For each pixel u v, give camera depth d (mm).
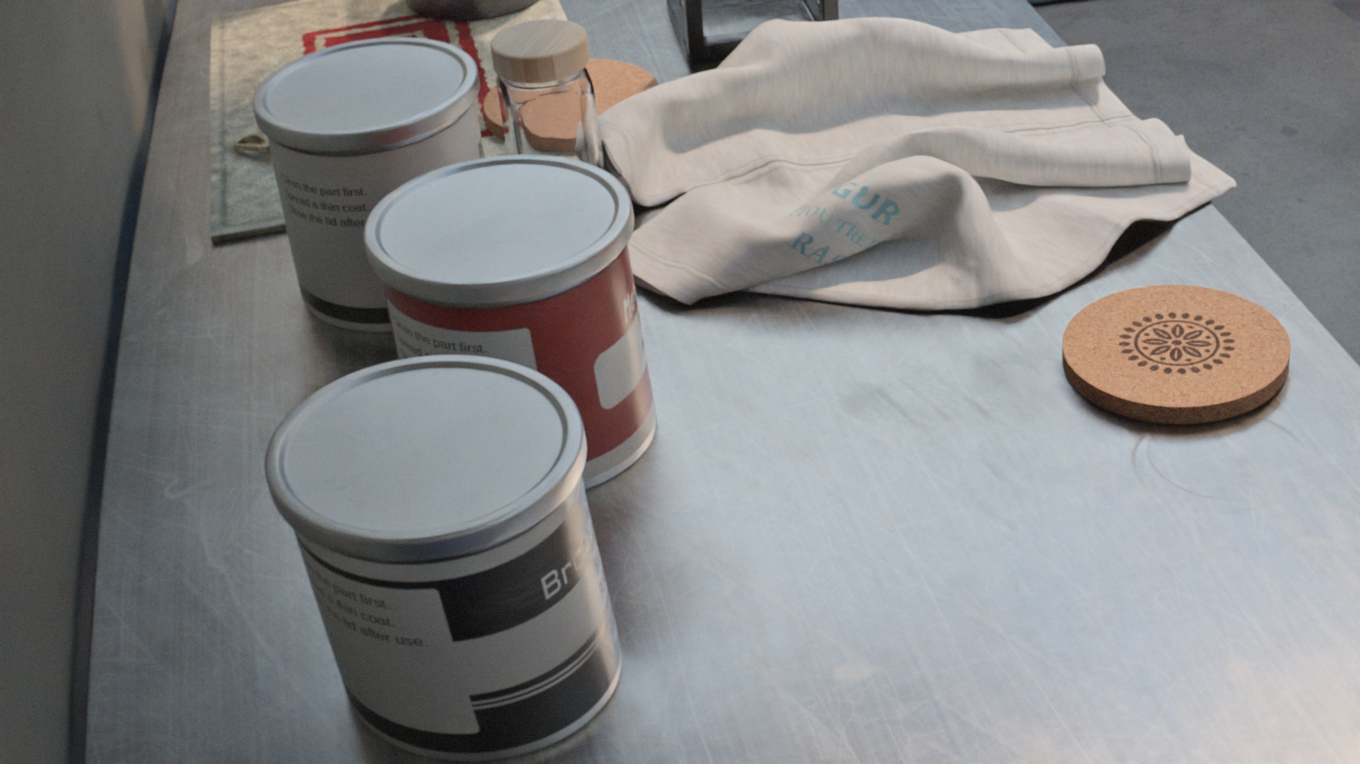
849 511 728
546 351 704
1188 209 941
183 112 1067
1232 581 683
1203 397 778
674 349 836
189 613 658
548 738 601
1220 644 651
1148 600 675
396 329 717
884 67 1043
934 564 697
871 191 883
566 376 713
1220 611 668
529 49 883
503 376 626
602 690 620
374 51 878
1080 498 733
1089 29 3183
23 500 635
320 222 822
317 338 842
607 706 623
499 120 1019
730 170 970
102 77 970
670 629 663
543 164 769
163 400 791
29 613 601
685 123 997
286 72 856
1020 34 1136
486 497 564
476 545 549
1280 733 606
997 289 858
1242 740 604
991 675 639
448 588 557
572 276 694
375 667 577
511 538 562
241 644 643
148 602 662
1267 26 3184
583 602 601
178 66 1129
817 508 730
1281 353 806
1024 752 603
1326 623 658
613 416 738
